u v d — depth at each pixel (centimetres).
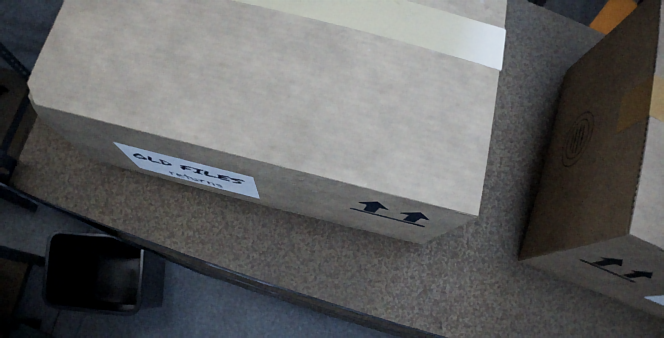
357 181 45.2
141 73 46.1
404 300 62.8
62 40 46.3
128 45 46.7
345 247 63.8
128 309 193.6
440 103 47.7
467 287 63.7
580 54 73.7
